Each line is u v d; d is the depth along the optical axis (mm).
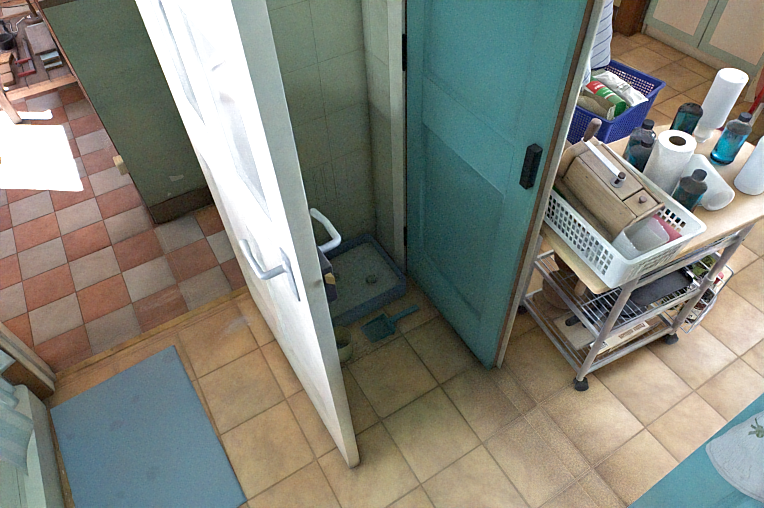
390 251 2354
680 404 1878
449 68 1373
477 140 1387
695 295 1784
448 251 1856
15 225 2590
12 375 1819
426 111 1557
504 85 1209
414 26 1419
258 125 711
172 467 1788
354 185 2123
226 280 2319
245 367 2034
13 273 2387
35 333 2169
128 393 1973
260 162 810
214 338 2125
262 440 1843
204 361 2057
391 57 1571
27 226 2583
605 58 1218
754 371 1952
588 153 1282
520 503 1681
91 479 1770
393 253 2330
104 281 2338
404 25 1457
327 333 1119
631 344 2044
